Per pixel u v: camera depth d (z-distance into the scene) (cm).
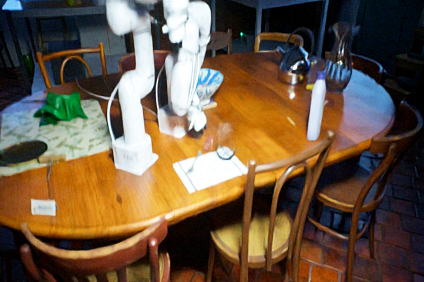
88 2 339.5
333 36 498.5
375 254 209.4
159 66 232.9
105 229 106.5
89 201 116.6
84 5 326.4
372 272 198.7
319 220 220.5
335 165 193.7
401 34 404.5
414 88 348.2
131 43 504.1
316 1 444.8
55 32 504.5
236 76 215.9
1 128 159.6
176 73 126.6
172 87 130.3
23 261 99.7
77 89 198.7
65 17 502.8
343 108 174.2
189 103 133.1
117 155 131.0
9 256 146.1
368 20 441.2
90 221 108.6
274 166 111.2
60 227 107.1
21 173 130.6
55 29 503.1
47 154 141.2
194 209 115.3
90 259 94.7
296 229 135.4
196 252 211.0
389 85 367.0
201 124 140.1
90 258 94.5
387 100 180.7
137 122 125.8
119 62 227.1
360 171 188.6
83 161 136.9
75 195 119.4
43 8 310.4
